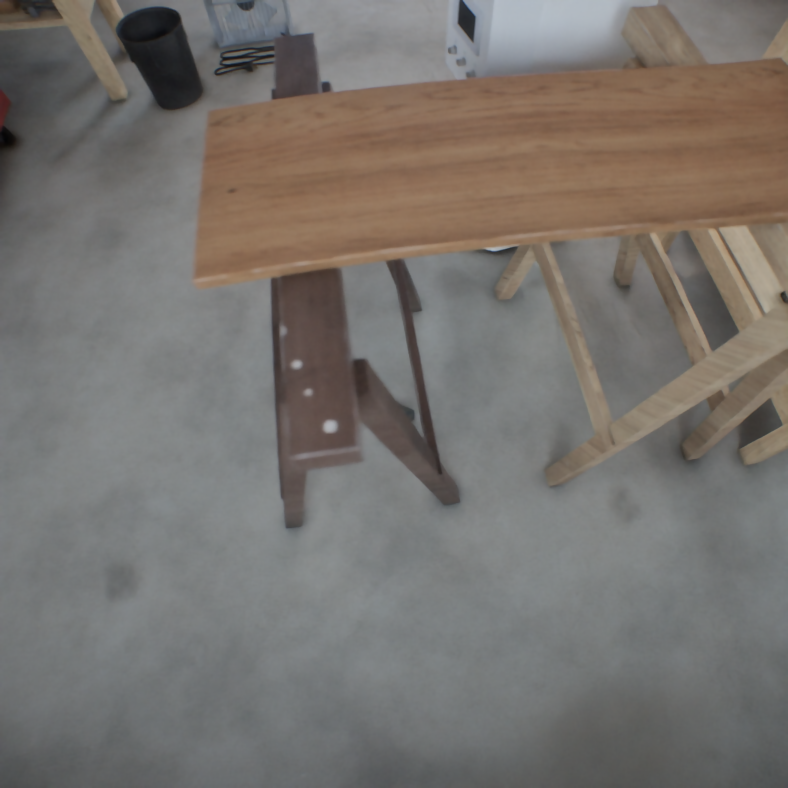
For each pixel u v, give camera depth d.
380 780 0.925
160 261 1.471
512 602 1.065
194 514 1.153
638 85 0.658
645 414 0.835
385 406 0.591
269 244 0.537
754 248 1.167
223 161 0.598
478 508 1.152
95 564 1.103
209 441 1.228
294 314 0.520
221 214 0.559
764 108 0.638
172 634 1.041
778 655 1.000
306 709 0.981
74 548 1.119
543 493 1.164
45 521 1.145
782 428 1.032
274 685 1.000
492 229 0.541
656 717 0.959
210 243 0.541
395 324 1.358
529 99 0.642
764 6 2.060
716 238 1.180
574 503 1.152
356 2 2.100
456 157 0.591
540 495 1.162
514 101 0.640
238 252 0.534
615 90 0.653
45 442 1.232
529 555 1.106
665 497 1.152
